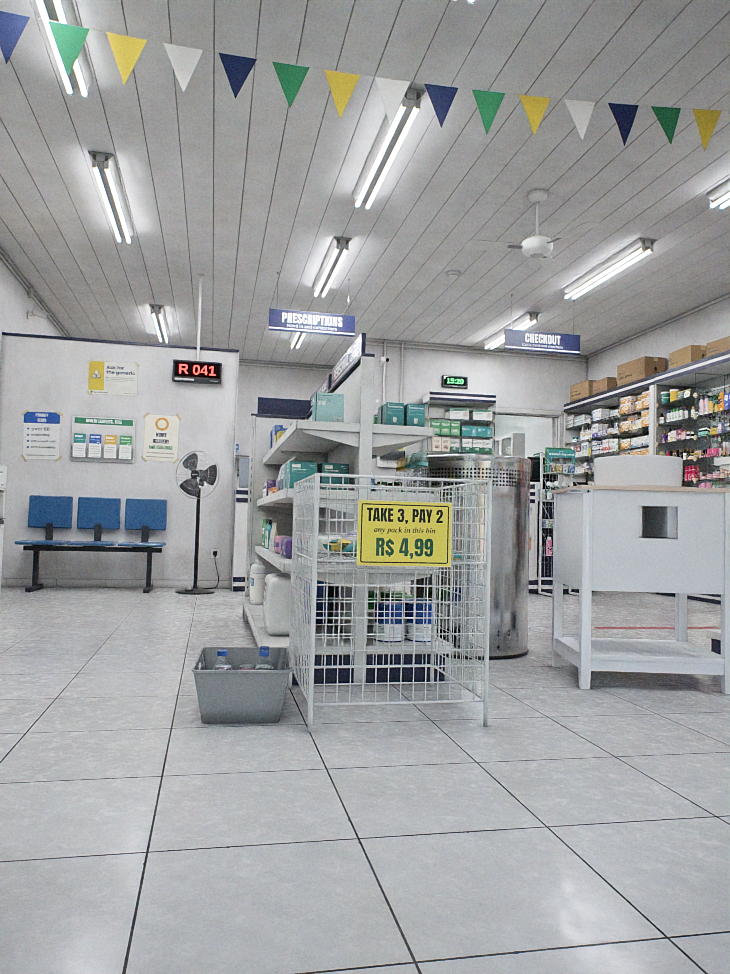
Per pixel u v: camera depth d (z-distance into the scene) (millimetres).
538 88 3695
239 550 6310
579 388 8901
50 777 1721
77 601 5268
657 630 4555
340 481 2992
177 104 3924
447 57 3470
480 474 3431
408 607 2976
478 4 3114
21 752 1896
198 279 6769
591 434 8597
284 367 10186
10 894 1188
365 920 1137
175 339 9059
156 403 6522
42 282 6984
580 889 1254
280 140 4263
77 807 1548
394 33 3311
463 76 3612
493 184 4738
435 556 2241
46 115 4069
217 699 2197
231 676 2194
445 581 3449
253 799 1617
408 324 8095
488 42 3355
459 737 2132
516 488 3492
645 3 3085
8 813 1508
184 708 2375
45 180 4857
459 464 3450
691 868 1344
